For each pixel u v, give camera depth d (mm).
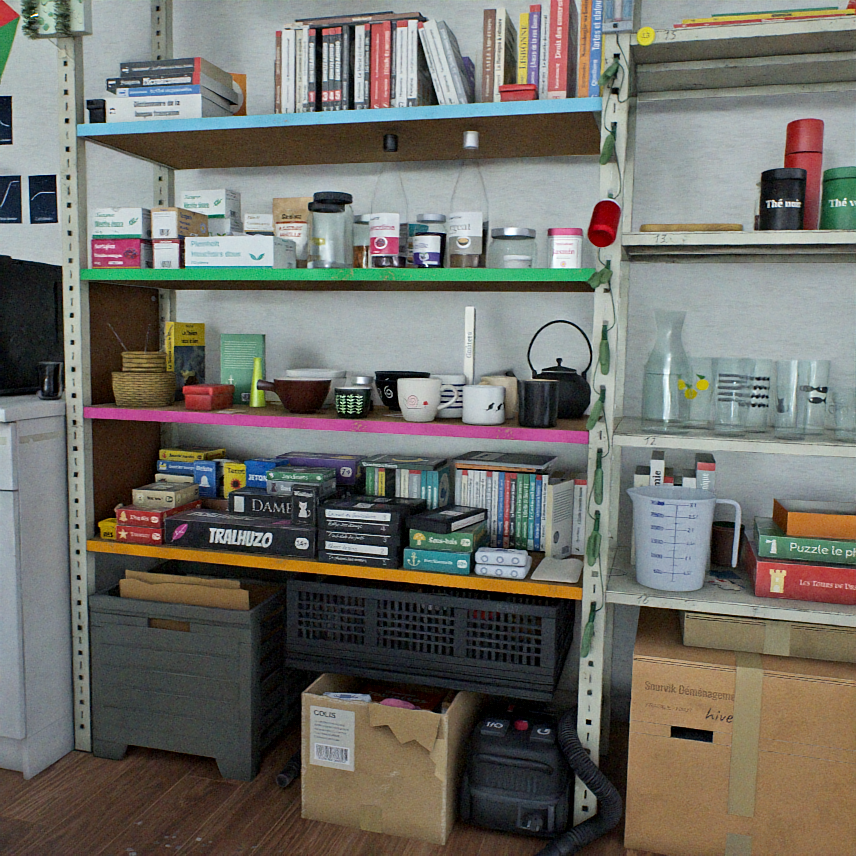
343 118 1765
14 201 2683
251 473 2112
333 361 2453
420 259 1803
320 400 1936
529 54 1723
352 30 1792
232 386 2064
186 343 2253
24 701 1941
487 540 1963
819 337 2106
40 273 2256
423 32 1730
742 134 2107
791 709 1632
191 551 1964
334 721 1787
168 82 1891
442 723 1720
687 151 2144
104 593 2068
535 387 1727
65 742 2080
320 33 1824
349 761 1787
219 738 1980
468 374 1959
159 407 2032
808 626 1697
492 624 1783
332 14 2352
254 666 1959
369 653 1862
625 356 2022
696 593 1708
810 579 1664
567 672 2361
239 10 2423
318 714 1796
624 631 2308
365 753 1775
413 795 1754
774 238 1570
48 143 2631
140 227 1957
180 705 1997
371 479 2122
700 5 2103
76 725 2097
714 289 2160
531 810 1731
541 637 1754
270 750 2127
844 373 2100
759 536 1722
